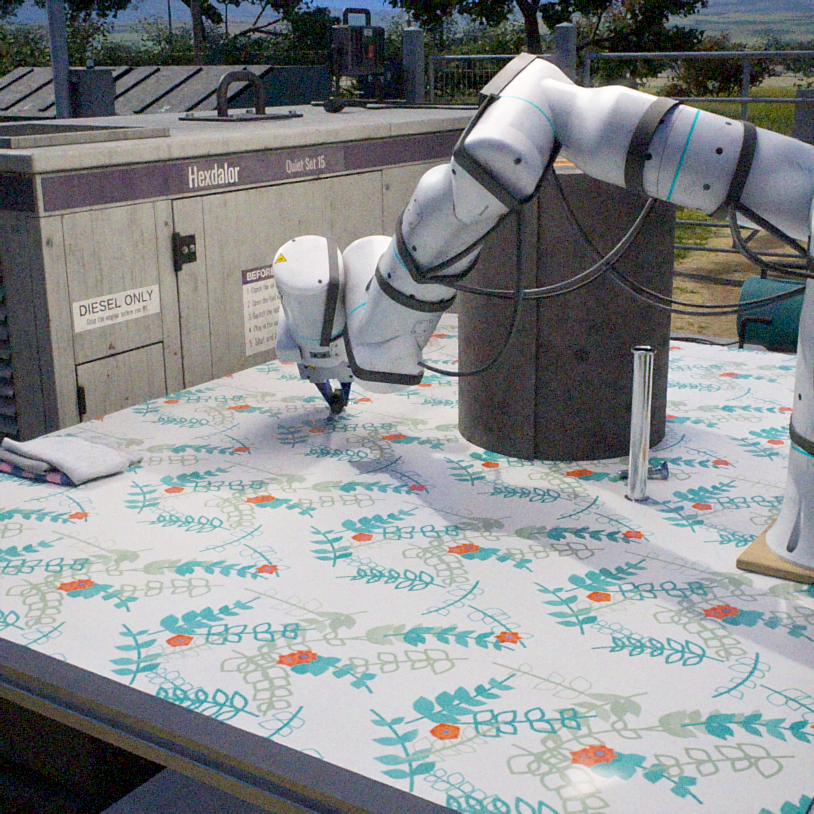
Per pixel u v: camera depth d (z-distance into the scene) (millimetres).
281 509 1504
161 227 2128
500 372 1671
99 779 2194
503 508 1499
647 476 1609
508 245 1615
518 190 1293
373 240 1664
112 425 1860
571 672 1097
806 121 7763
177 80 8953
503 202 1301
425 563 1338
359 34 3589
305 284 1614
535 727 1007
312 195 2484
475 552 1366
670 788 921
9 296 1985
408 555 1360
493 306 1655
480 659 1122
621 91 1306
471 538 1406
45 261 1919
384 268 1496
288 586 1283
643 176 1303
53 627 1195
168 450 1737
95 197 1987
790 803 901
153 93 8894
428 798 912
